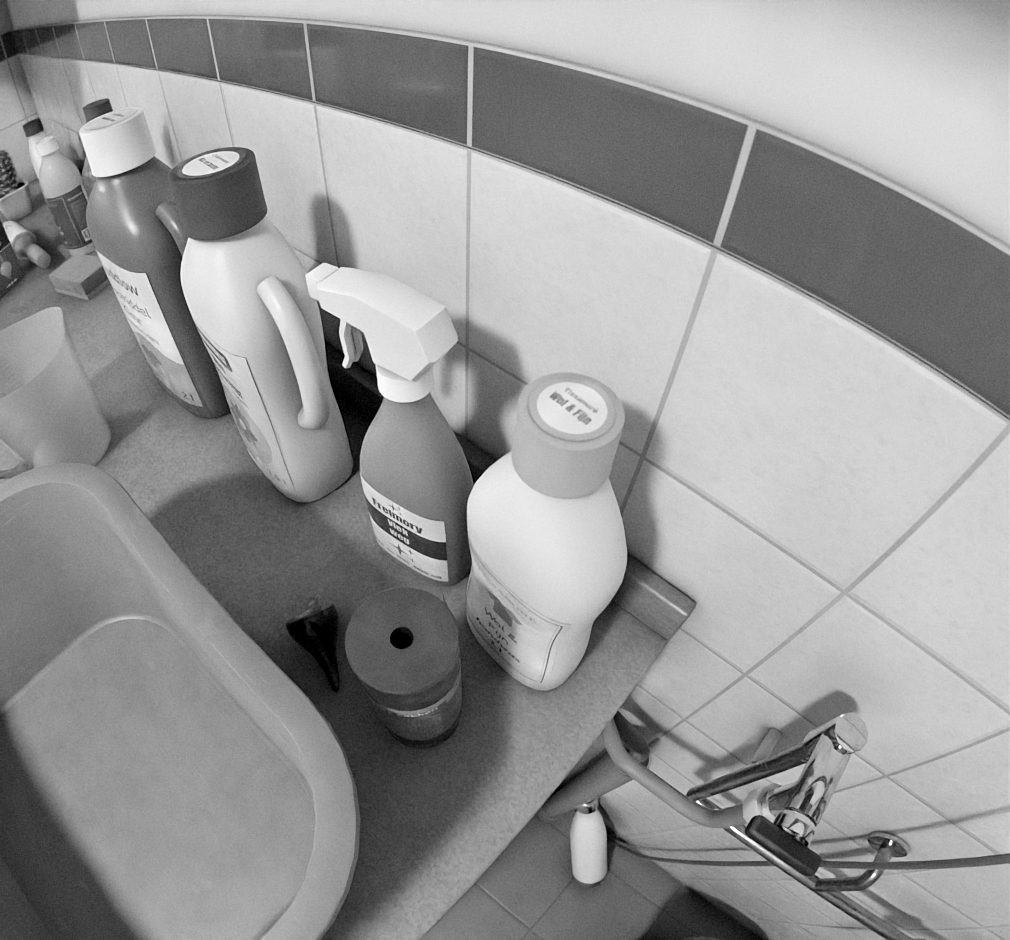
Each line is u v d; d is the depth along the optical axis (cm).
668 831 81.8
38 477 33.0
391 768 37.0
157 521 48.6
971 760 28.2
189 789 34.5
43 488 32.9
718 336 26.3
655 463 35.0
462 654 42.5
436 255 37.1
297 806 34.5
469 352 41.4
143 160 38.9
